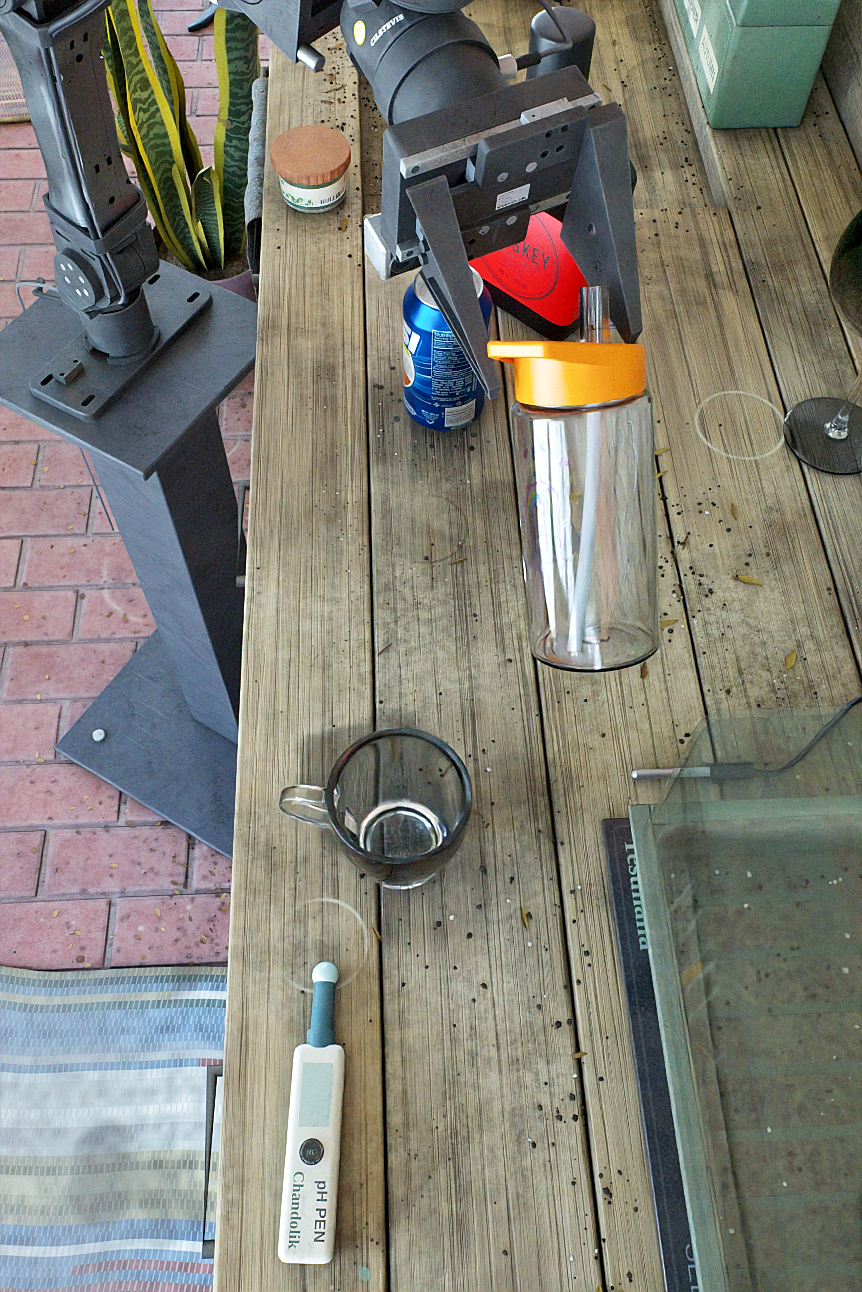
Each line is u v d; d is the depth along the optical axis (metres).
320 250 0.935
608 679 0.725
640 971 0.624
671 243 0.945
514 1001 0.618
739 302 0.909
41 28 0.690
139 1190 1.347
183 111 1.774
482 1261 0.552
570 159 0.510
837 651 0.738
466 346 0.518
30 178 2.337
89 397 0.978
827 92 1.060
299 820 0.672
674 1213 0.561
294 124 1.024
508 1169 0.574
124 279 0.905
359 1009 0.615
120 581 1.812
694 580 0.766
